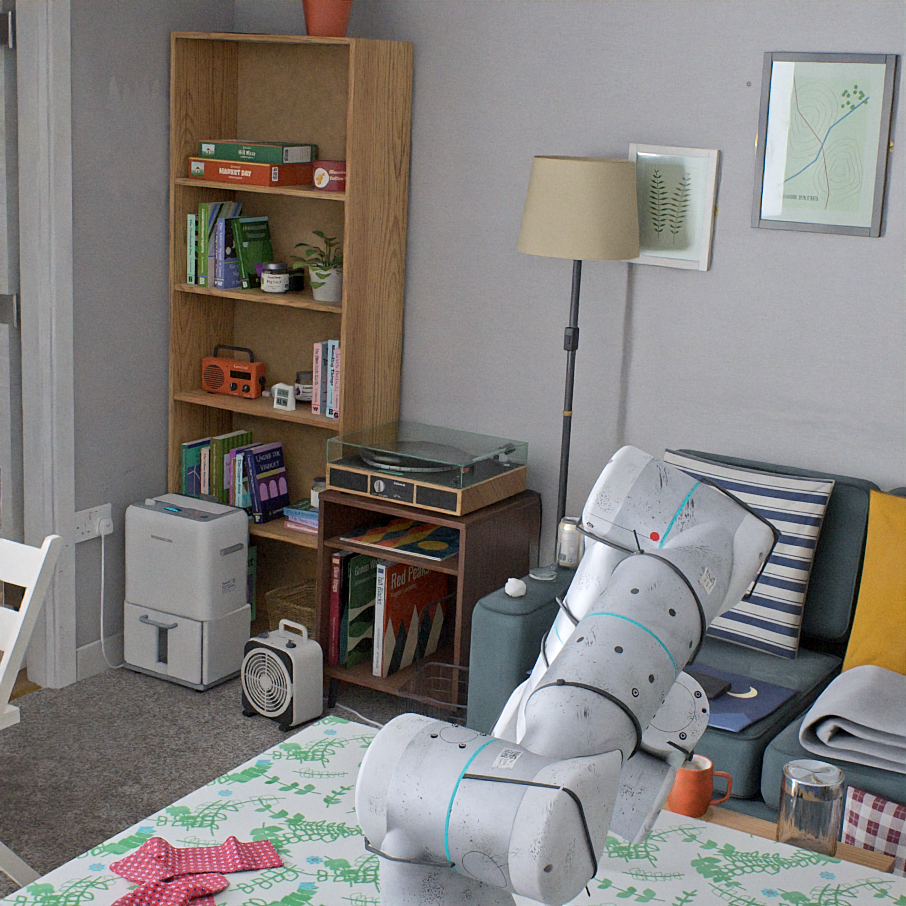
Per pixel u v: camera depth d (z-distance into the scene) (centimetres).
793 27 378.6
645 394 415.8
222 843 213.6
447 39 428.2
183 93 445.3
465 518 406.0
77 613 447.6
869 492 368.0
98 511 447.0
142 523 444.0
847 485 369.6
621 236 388.2
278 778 233.9
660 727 182.1
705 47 390.9
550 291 425.2
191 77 447.0
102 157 427.3
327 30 418.5
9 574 315.2
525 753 134.8
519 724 182.1
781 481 367.8
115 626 462.3
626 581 149.2
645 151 402.0
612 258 387.2
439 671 435.9
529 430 436.1
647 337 412.7
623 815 180.8
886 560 350.4
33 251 417.2
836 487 370.4
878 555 352.5
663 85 398.3
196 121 451.8
